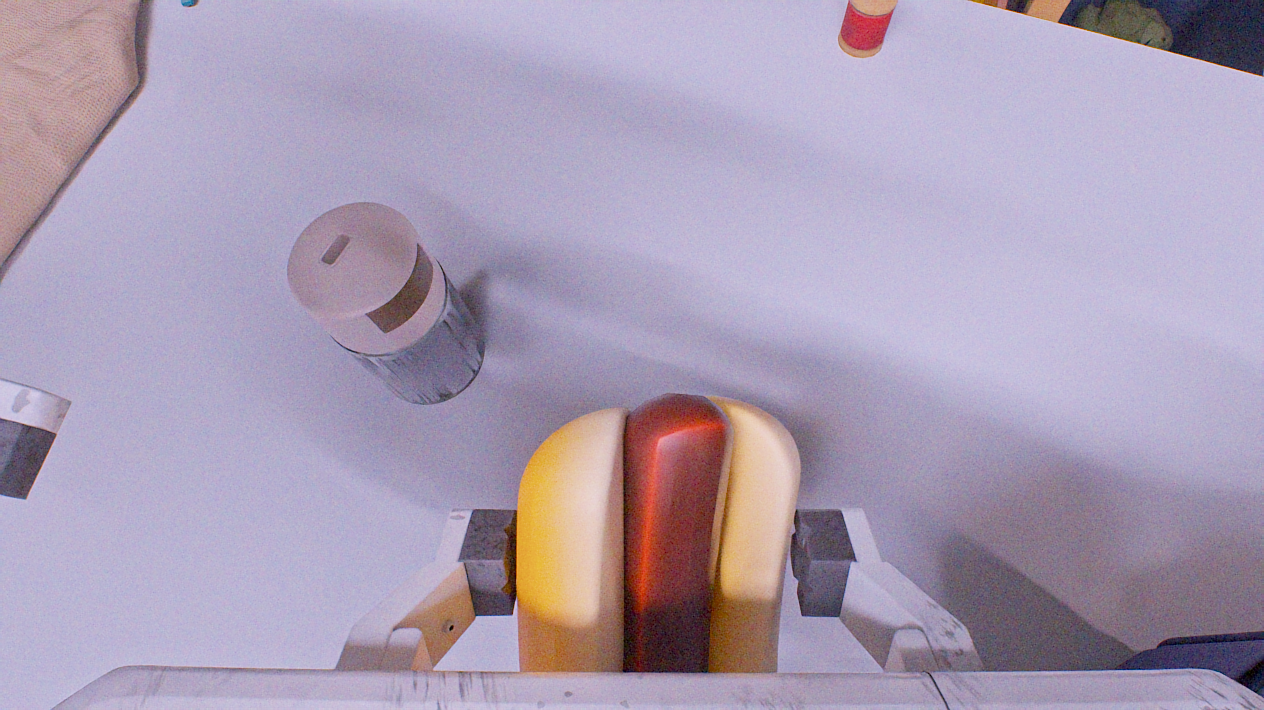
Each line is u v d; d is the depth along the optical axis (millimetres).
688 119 453
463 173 446
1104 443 364
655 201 431
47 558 370
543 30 487
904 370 384
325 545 365
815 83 458
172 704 111
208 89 483
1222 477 355
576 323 404
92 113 462
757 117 451
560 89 467
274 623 352
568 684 114
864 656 334
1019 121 440
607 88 465
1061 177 424
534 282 415
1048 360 382
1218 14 942
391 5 503
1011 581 342
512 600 156
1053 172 425
